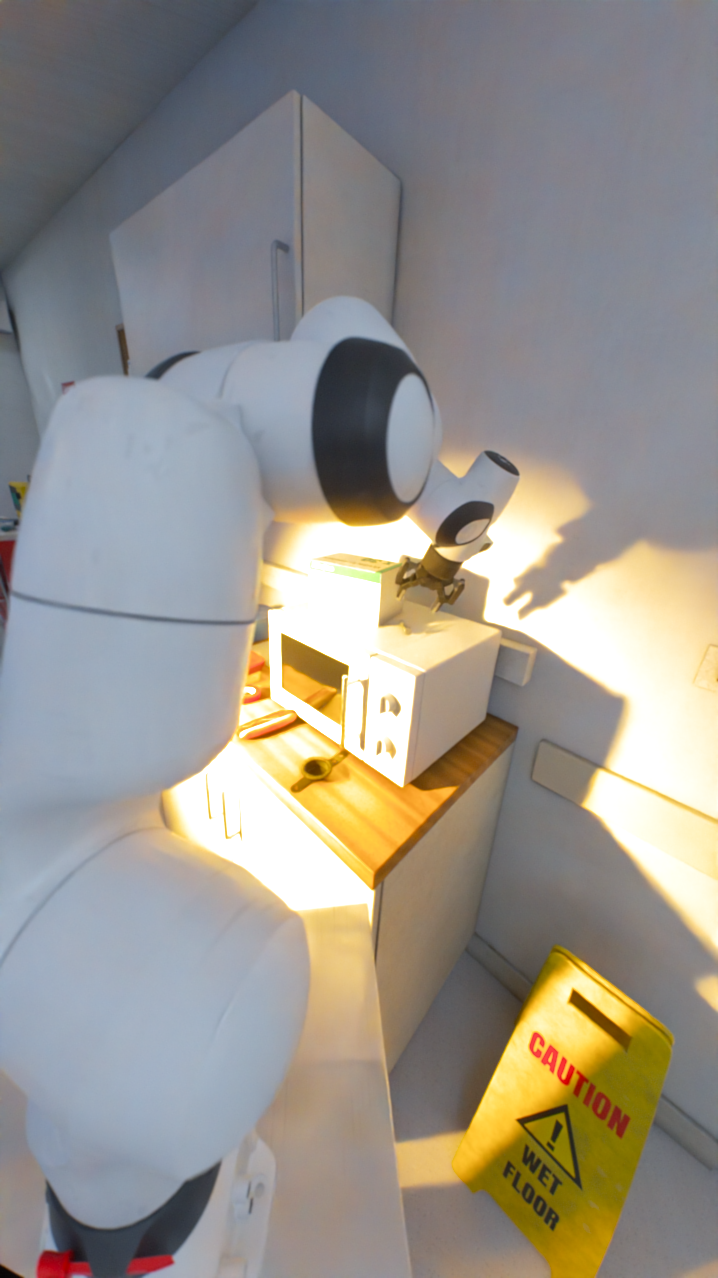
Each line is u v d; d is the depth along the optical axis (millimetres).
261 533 226
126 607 171
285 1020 191
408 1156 984
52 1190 272
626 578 821
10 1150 374
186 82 1336
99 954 187
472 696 936
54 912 201
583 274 764
